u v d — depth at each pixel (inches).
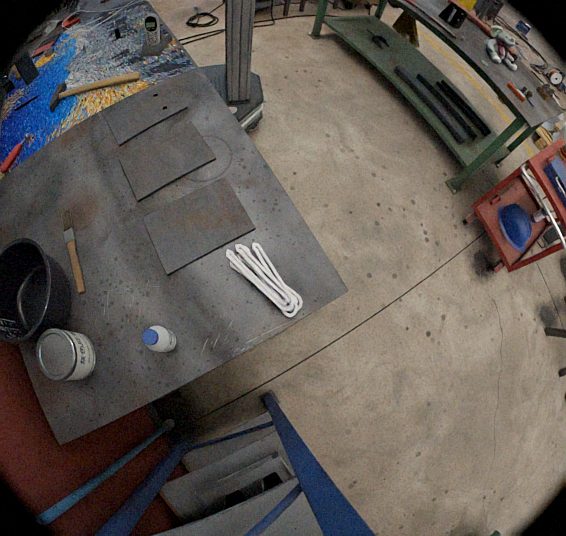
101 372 20.64
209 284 23.52
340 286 24.67
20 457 13.37
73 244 22.43
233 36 40.43
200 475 31.09
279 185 26.37
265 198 25.90
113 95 27.49
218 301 23.27
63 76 28.02
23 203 23.12
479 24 48.42
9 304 19.39
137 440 35.85
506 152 68.55
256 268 23.03
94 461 23.12
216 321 22.87
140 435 37.78
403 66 71.74
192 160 25.78
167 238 23.72
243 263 24.25
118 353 21.25
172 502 29.46
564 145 42.70
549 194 40.56
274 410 36.81
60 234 22.93
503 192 65.14
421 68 73.04
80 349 18.64
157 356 21.63
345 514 9.29
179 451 42.41
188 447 42.09
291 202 26.07
